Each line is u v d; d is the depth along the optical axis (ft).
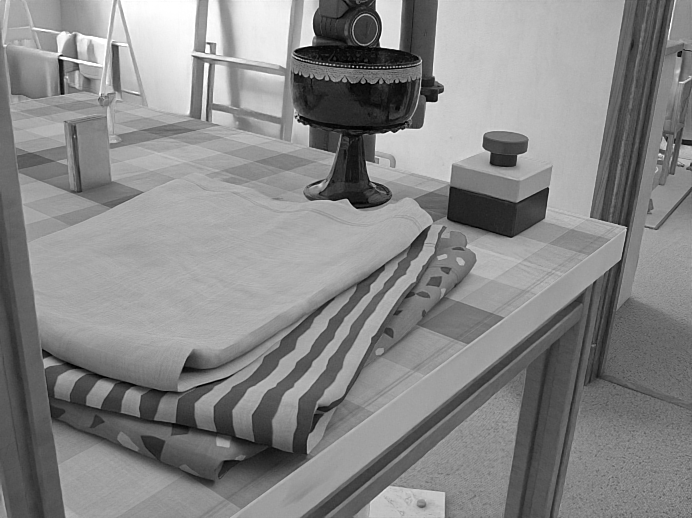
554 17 6.130
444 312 1.744
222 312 1.551
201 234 1.929
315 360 1.396
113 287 1.631
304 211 2.077
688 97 12.796
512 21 6.348
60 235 1.895
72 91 10.217
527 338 1.980
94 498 1.131
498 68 6.546
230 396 1.228
